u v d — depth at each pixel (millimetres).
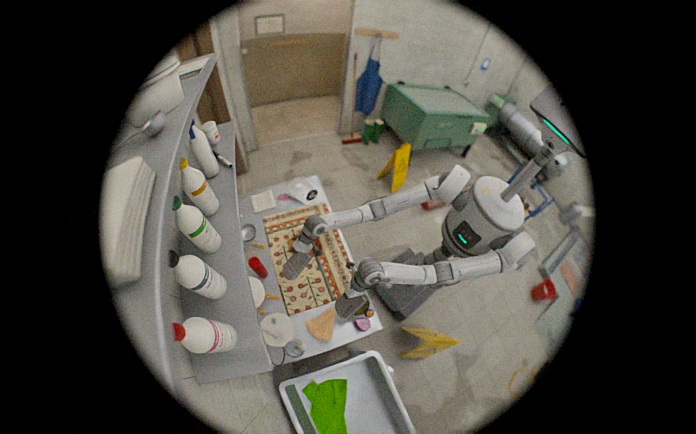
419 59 2310
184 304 410
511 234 765
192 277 321
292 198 1303
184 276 310
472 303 1896
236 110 2116
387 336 1680
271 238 1134
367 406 960
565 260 2210
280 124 3132
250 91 3115
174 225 484
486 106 3547
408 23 1794
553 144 436
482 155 3389
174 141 235
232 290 453
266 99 3393
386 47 2053
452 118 2305
